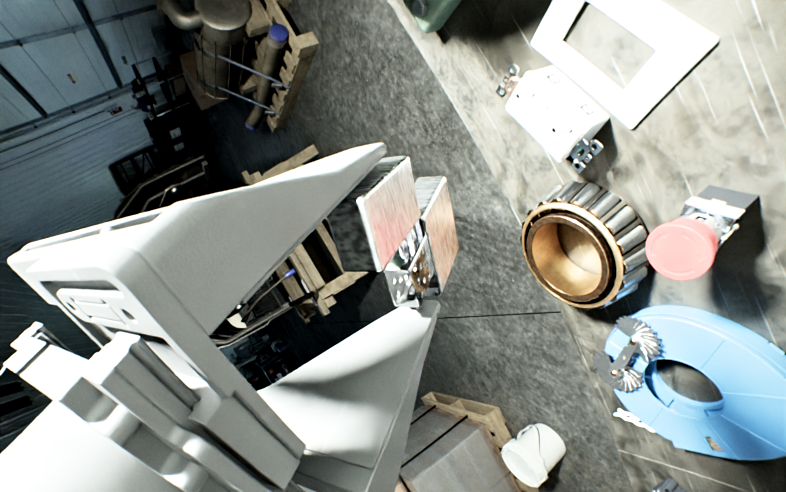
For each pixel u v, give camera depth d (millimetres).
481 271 1974
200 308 61
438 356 2995
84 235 102
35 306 8851
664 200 271
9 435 5655
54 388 71
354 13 1676
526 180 386
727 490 346
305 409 137
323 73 2217
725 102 212
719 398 308
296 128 3014
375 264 106
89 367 58
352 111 2191
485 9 311
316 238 4094
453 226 168
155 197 2108
